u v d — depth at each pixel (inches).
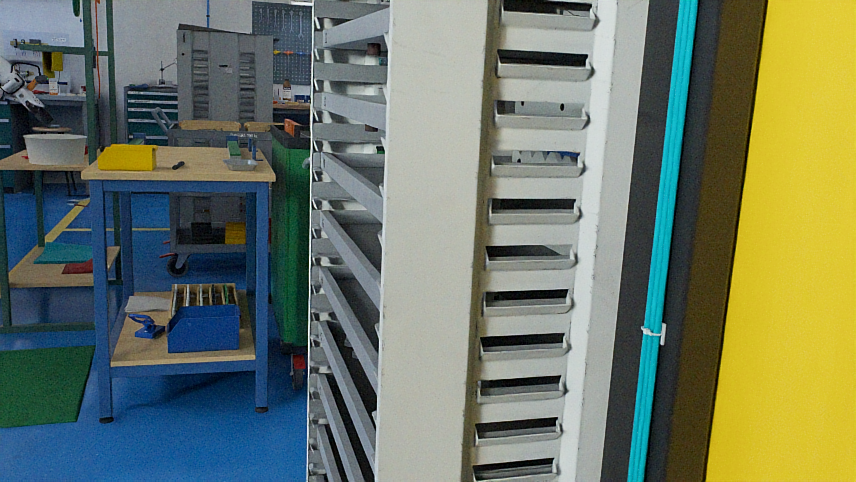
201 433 101.20
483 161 27.55
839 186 19.90
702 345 24.05
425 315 27.74
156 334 111.67
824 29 20.35
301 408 110.25
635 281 26.22
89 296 158.36
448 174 26.87
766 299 22.57
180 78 192.88
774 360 22.27
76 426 101.43
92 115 131.16
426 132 26.35
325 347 45.39
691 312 23.69
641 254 25.84
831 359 20.21
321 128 46.14
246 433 101.82
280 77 318.56
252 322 122.35
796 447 21.45
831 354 20.21
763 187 22.65
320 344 49.63
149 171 98.04
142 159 97.68
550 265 29.13
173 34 304.84
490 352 29.06
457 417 28.95
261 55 197.23
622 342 27.09
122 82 303.52
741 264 23.62
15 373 117.36
